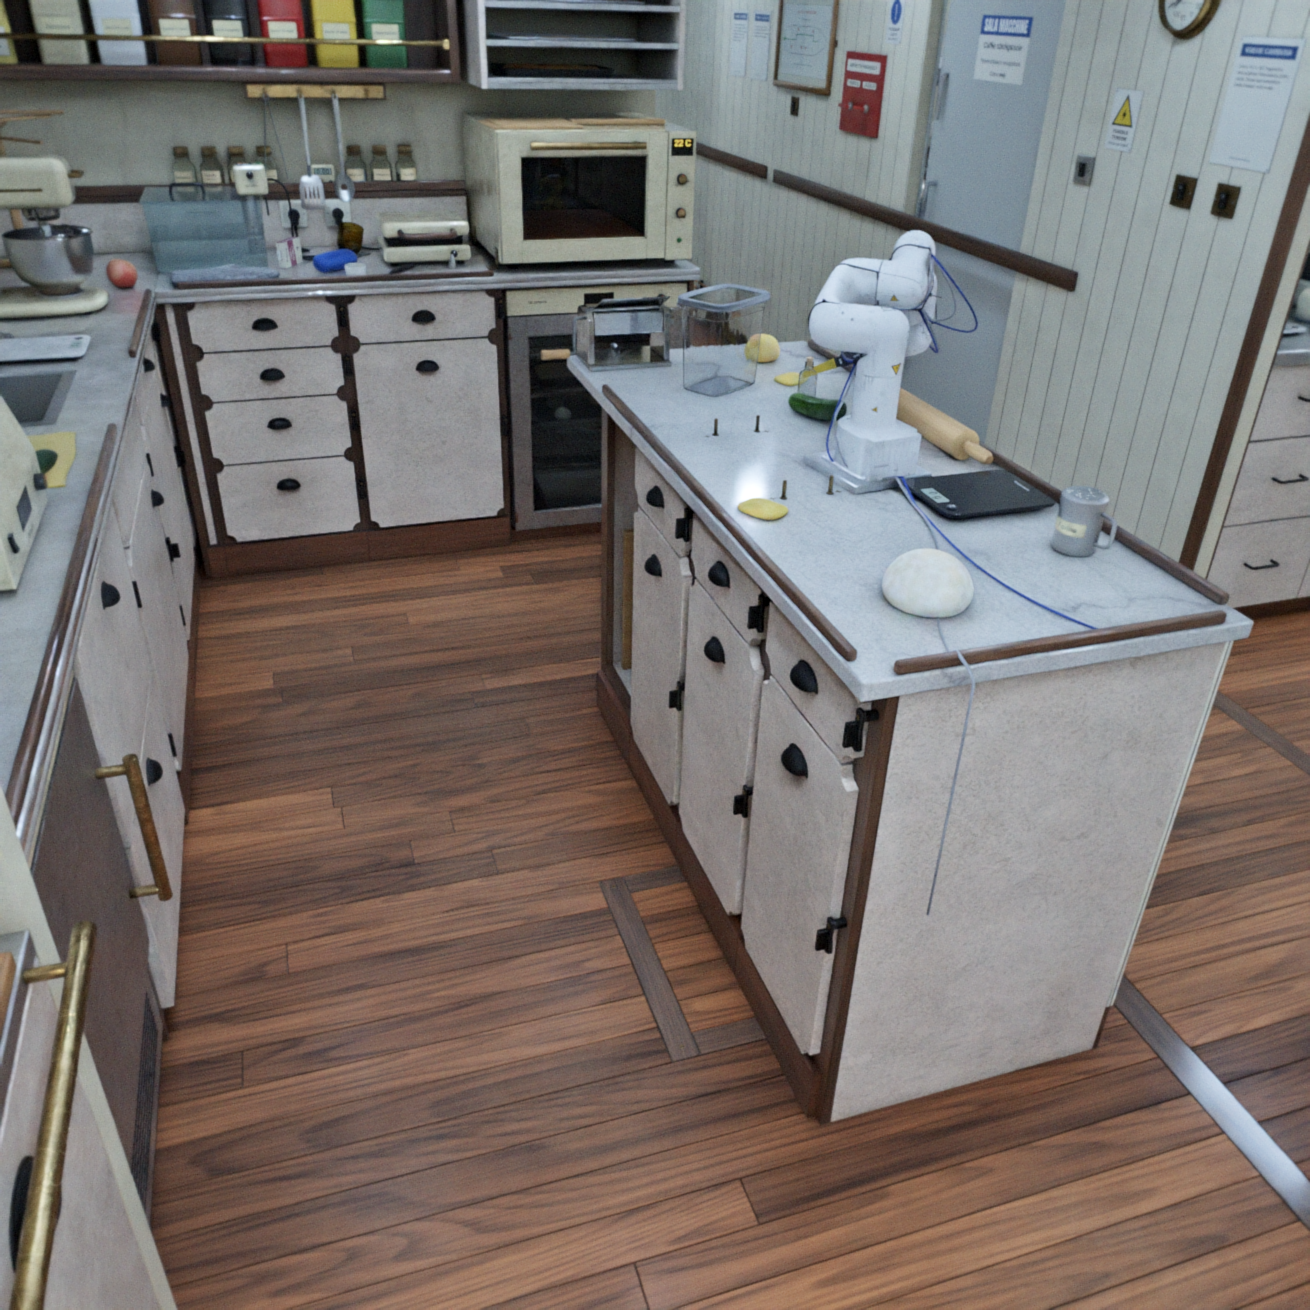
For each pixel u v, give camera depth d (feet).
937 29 13.556
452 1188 5.935
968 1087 6.579
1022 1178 6.078
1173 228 10.284
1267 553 11.095
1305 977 7.407
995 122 12.874
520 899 7.840
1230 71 9.458
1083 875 5.954
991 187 13.107
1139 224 10.677
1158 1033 6.966
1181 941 7.664
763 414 7.725
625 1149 6.164
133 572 7.439
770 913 6.434
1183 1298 5.536
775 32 17.359
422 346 11.404
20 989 3.284
